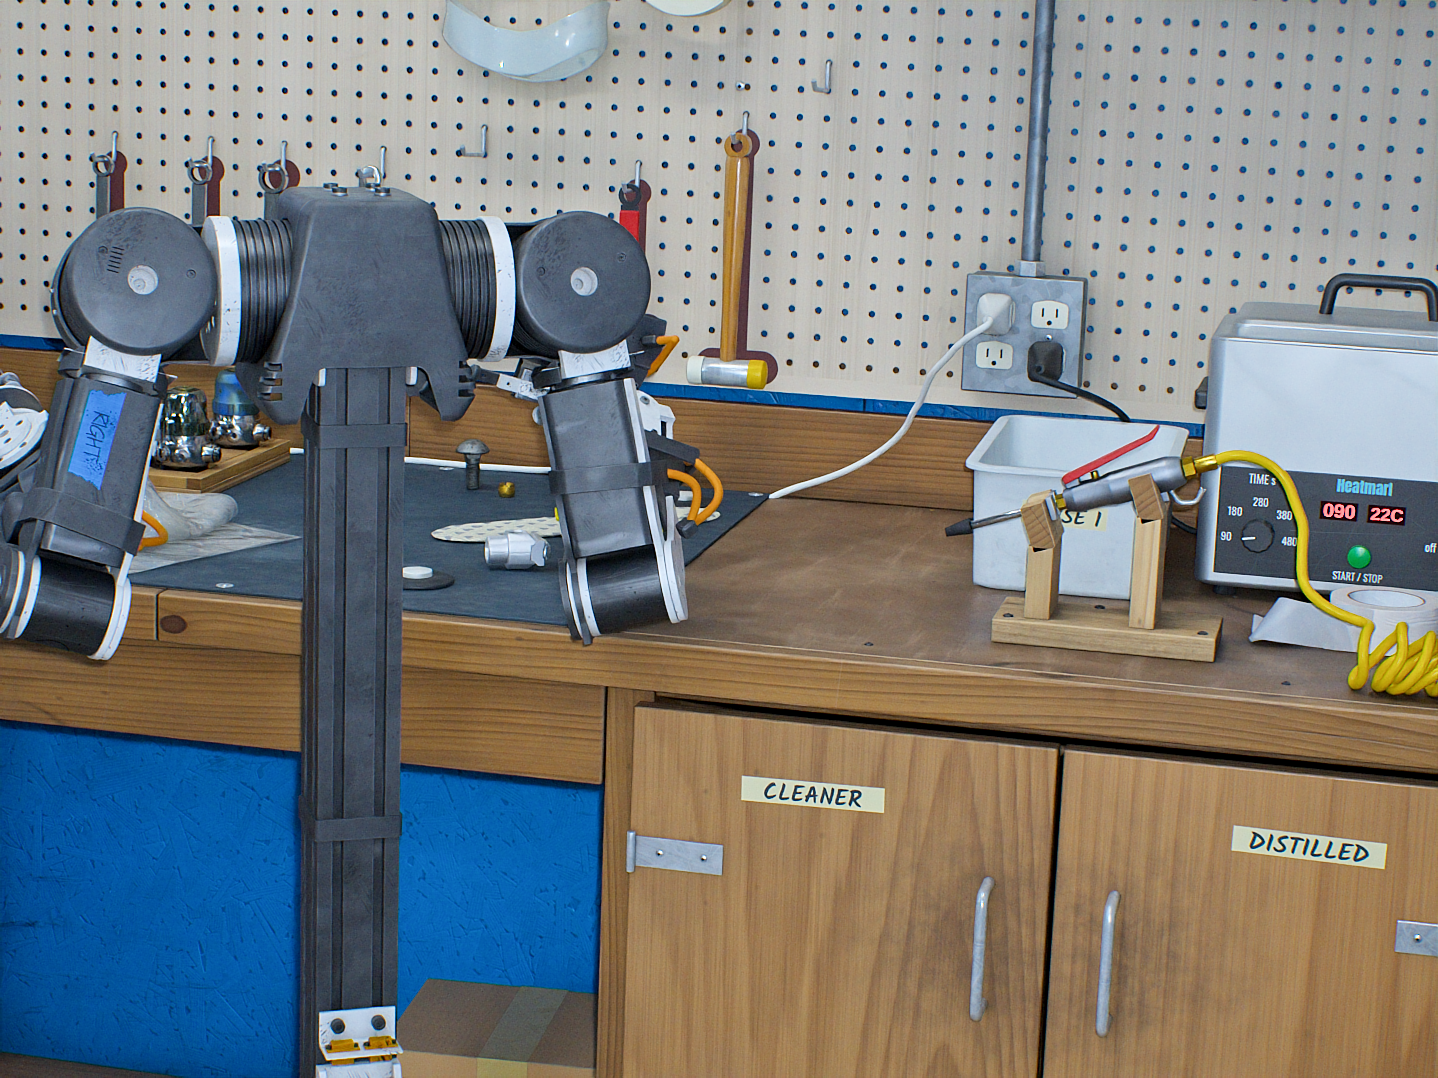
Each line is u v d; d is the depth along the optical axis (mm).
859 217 2660
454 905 2927
